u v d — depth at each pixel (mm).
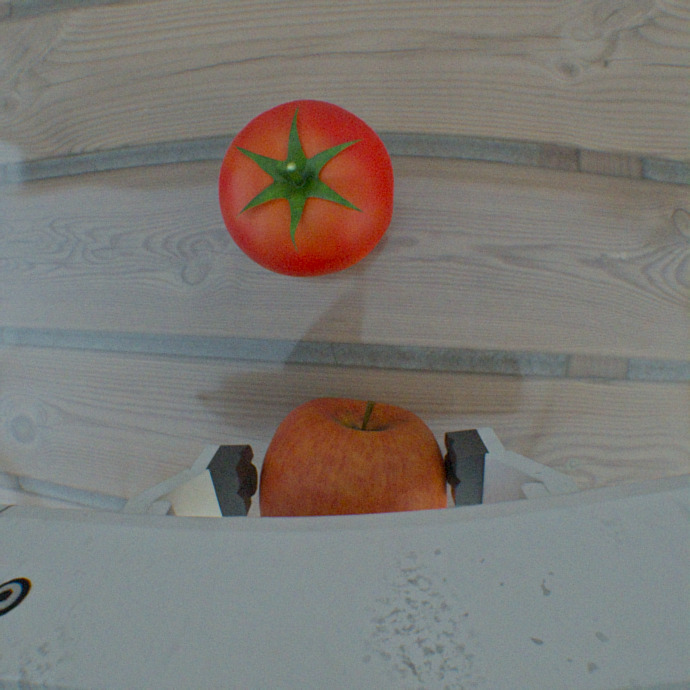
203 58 148
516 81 137
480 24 135
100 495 179
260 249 116
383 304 153
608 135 136
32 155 161
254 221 112
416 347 154
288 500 104
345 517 74
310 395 161
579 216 141
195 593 56
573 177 140
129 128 155
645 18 128
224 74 148
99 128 156
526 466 94
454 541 63
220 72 148
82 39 152
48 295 169
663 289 141
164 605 54
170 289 162
